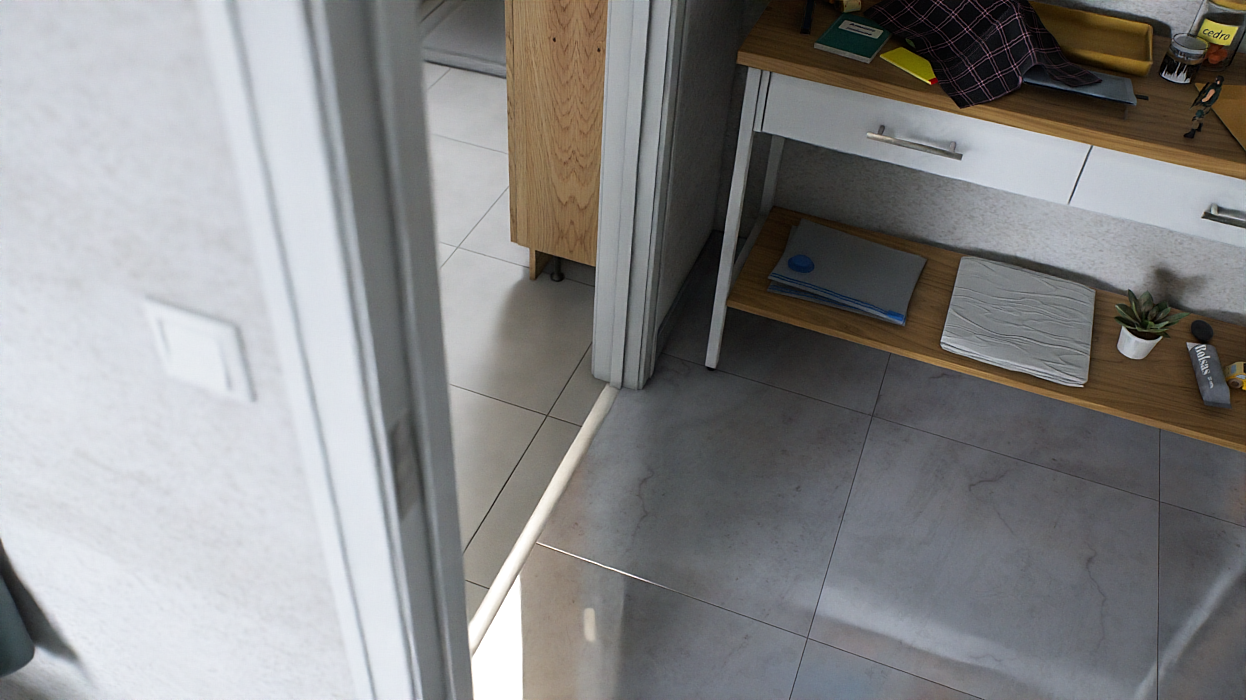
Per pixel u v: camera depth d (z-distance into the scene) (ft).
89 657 4.551
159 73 2.203
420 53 2.339
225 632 3.872
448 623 3.535
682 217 7.681
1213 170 5.698
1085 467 7.540
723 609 6.517
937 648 6.399
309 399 2.653
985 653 6.392
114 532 3.676
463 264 8.823
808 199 8.422
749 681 6.170
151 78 2.220
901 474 7.398
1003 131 6.062
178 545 3.561
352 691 3.798
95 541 3.780
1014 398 8.014
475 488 7.101
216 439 3.042
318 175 2.167
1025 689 6.230
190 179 2.376
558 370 7.967
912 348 7.287
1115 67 6.279
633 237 6.949
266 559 3.396
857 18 6.564
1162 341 7.485
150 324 2.750
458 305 8.443
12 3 2.228
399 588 3.181
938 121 6.164
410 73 2.322
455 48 11.453
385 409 2.688
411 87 2.270
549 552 6.756
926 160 6.346
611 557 6.754
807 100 6.378
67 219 2.635
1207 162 5.682
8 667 4.542
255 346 2.688
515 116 7.725
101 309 2.833
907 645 6.403
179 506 3.382
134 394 3.048
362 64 2.129
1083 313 7.554
